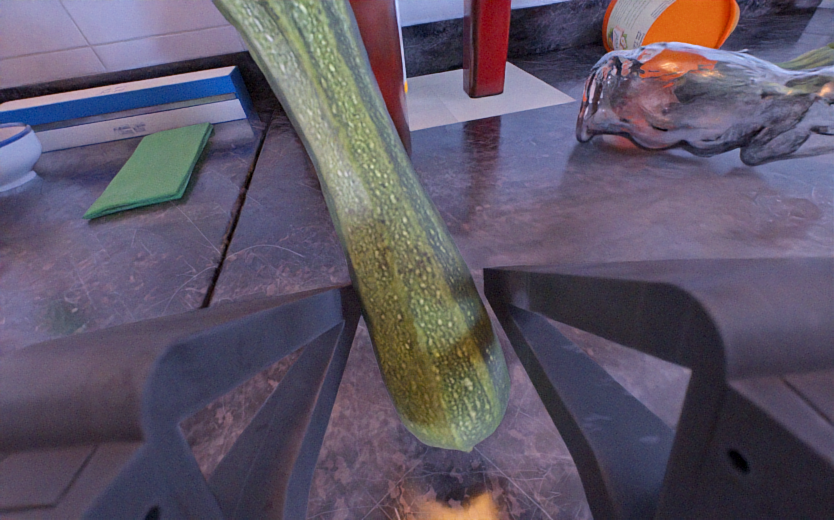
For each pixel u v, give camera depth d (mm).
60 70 473
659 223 225
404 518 123
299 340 66
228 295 217
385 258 82
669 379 150
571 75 464
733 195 239
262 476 59
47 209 330
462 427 87
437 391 84
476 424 88
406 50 522
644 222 228
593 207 245
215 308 62
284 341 60
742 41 498
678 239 213
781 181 245
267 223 273
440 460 136
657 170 272
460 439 89
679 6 358
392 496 128
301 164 346
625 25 409
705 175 260
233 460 63
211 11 461
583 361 73
